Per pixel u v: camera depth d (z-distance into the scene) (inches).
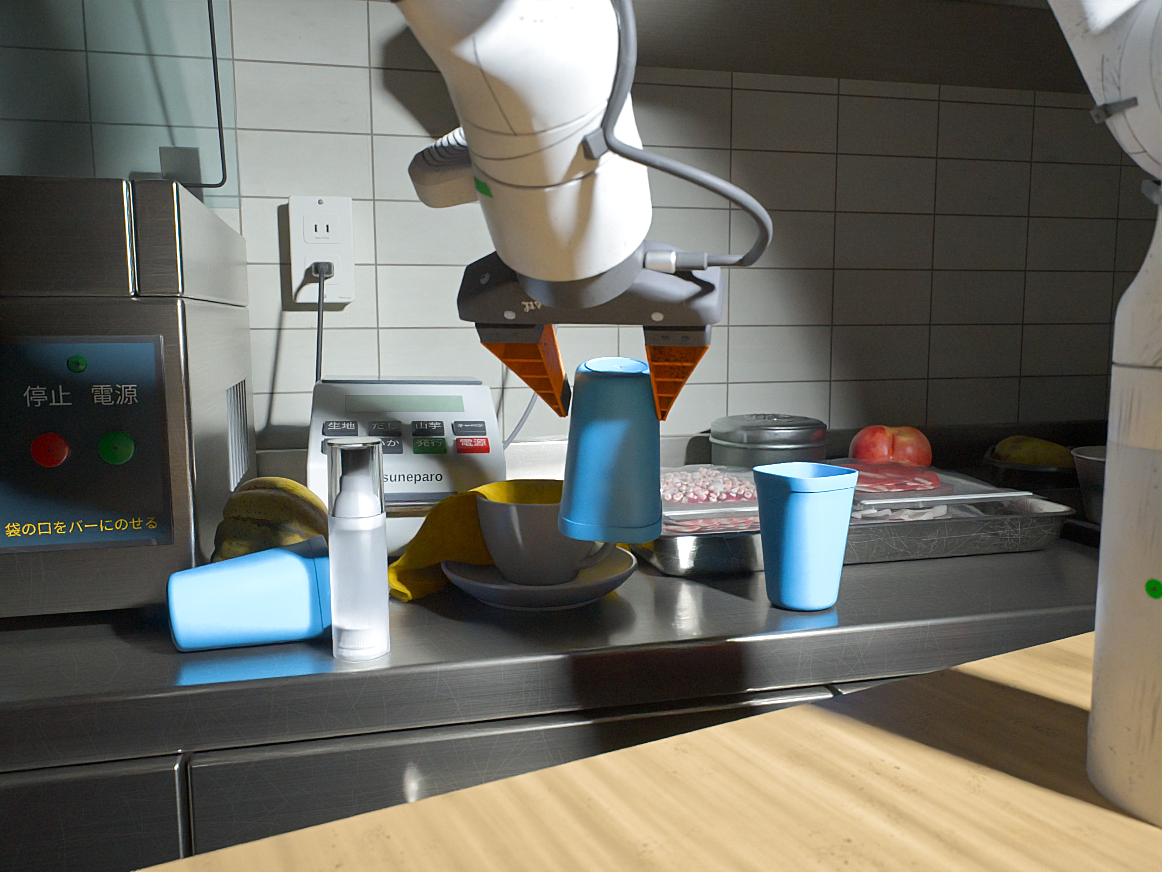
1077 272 53.39
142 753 21.28
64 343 23.72
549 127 13.76
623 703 23.99
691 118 46.93
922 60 45.20
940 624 26.00
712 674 24.49
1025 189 51.96
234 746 21.79
